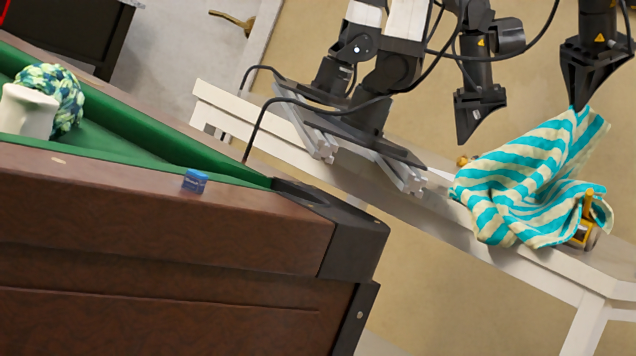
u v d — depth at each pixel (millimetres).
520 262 2219
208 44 4079
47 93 1986
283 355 2046
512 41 2824
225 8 4060
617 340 3248
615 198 3287
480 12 2789
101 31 3923
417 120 3589
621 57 2253
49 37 3849
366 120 2264
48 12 3826
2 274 1587
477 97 2824
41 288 1641
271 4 3853
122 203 1664
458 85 3537
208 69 4069
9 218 1540
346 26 2802
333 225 2005
